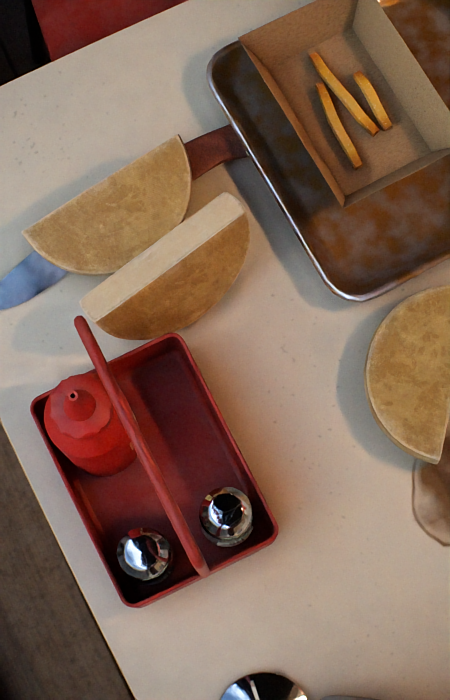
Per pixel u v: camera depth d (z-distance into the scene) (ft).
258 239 3.279
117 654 3.047
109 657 3.567
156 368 3.195
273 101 3.362
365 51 3.387
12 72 6.017
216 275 3.126
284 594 3.078
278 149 3.331
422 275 3.256
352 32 3.400
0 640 3.578
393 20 3.416
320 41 3.389
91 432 2.663
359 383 3.194
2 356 3.215
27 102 3.370
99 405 2.671
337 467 3.147
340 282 3.211
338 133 3.298
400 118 3.342
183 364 3.194
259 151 3.284
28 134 3.349
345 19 3.369
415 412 3.081
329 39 3.395
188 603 3.074
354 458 3.152
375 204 3.296
